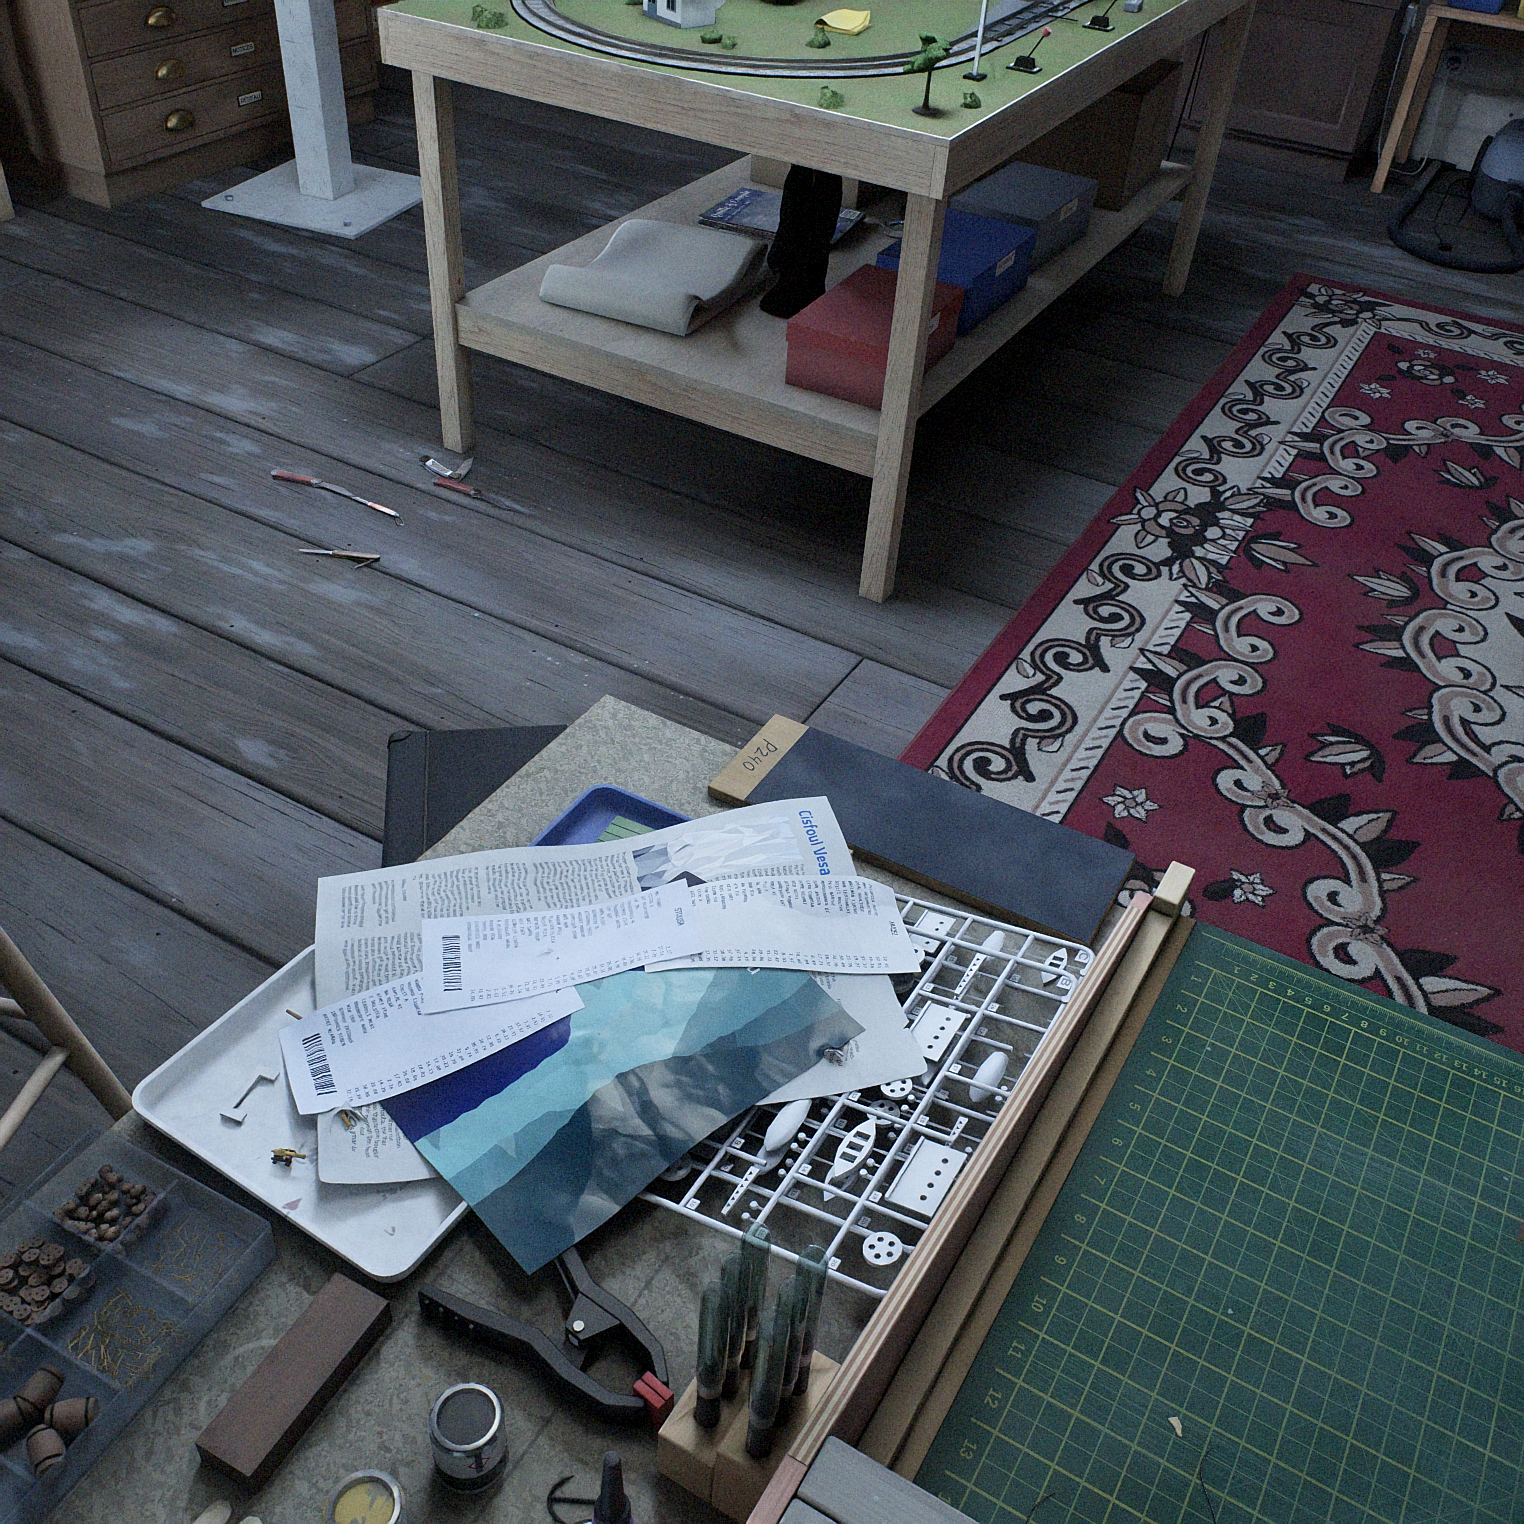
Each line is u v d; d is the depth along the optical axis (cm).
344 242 361.9
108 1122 162.3
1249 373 331.8
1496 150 416.0
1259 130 442.7
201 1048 73.1
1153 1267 66.6
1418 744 228.5
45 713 216.0
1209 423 310.9
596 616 243.7
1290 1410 61.7
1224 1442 60.5
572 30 224.4
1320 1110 74.0
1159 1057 76.0
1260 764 222.4
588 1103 69.7
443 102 244.2
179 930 184.7
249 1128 70.8
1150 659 242.1
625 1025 72.6
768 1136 69.5
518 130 436.8
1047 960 78.7
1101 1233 67.8
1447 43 445.1
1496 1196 70.6
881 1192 70.3
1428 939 195.6
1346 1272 67.0
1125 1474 59.3
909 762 217.9
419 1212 67.8
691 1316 64.8
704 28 235.2
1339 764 223.5
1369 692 238.6
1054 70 228.0
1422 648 249.5
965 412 309.8
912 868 86.5
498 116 446.0
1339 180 443.7
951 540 269.3
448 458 281.8
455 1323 62.6
